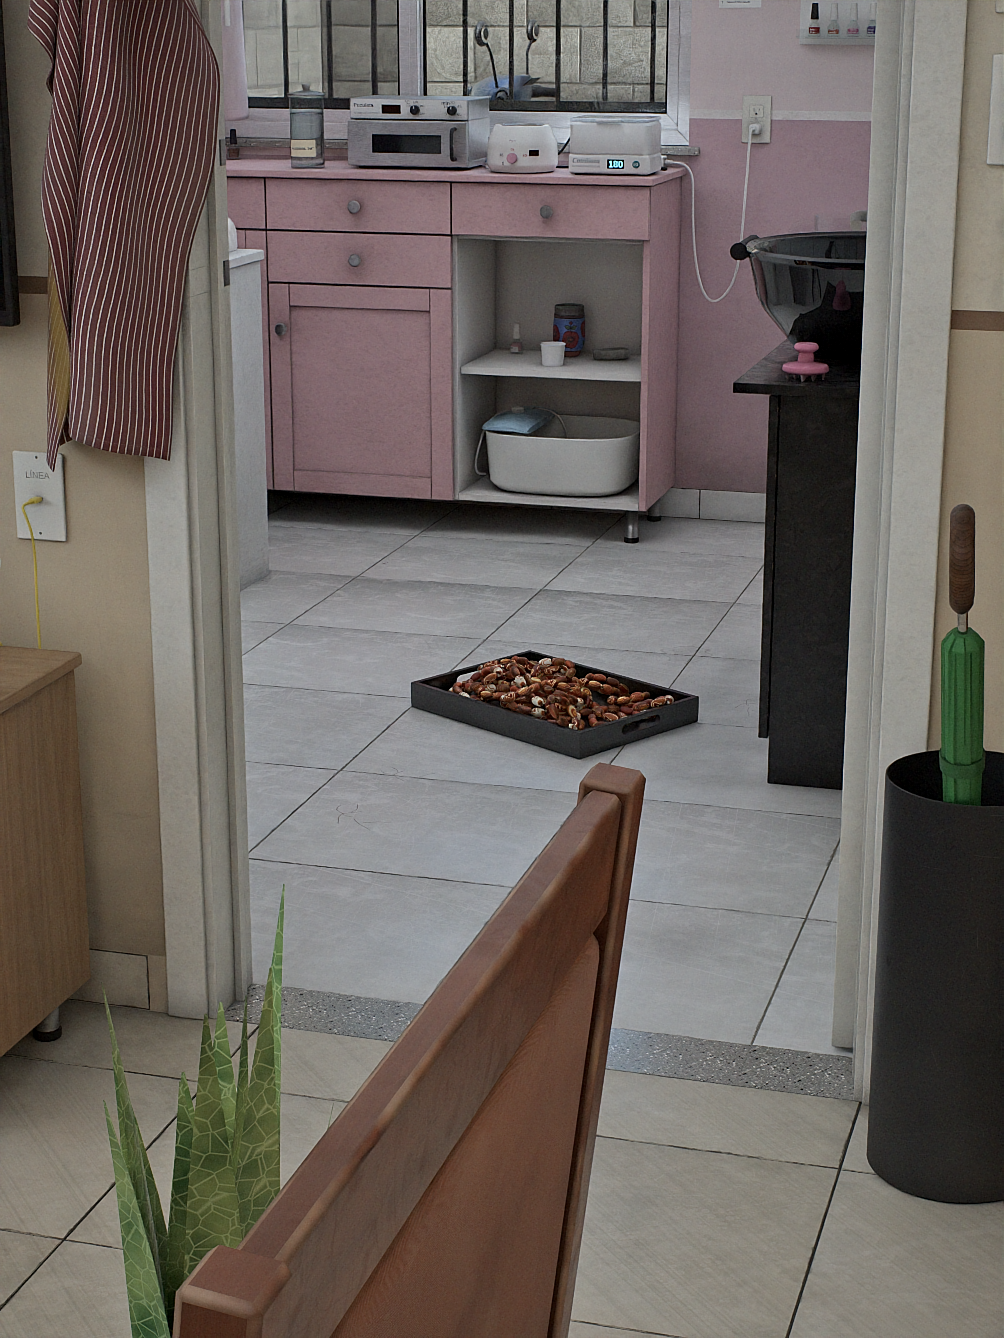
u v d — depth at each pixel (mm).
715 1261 2516
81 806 2998
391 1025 3091
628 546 5762
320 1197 817
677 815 3880
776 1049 3021
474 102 5710
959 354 2600
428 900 3518
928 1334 2379
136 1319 1673
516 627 5027
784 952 3326
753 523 6009
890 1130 2656
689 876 3612
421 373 5781
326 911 3475
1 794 2785
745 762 4146
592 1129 1304
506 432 6030
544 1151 1192
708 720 4386
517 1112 1103
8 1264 2510
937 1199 2636
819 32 5638
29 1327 2391
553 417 6017
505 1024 1047
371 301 5760
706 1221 2598
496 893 3545
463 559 5630
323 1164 838
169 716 2993
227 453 2961
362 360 5815
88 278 2750
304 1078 2940
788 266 3964
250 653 4829
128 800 3059
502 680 4470
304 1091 2906
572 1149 1274
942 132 2528
